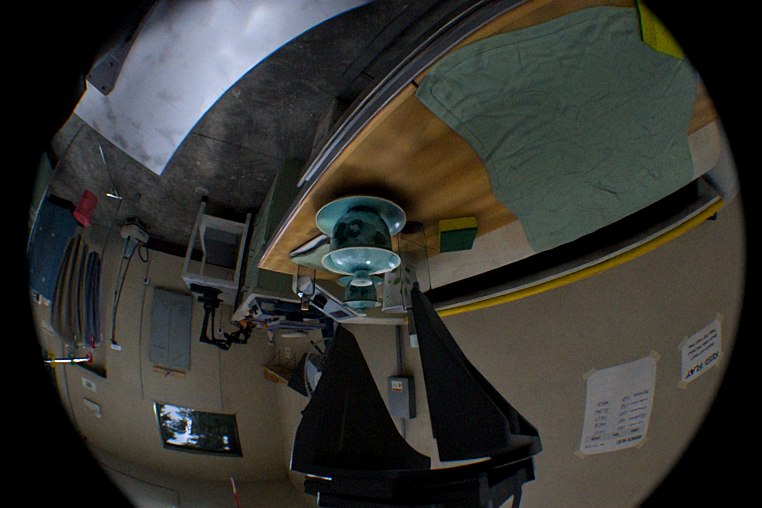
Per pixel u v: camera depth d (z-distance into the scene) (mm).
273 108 957
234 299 1871
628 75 74
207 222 1504
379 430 102
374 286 550
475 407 52
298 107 986
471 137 197
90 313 556
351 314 656
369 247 240
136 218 1472
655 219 236
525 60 110
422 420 818
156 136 159
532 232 349
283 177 1260
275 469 1896
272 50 125
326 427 80
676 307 227
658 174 156
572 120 154
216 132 992
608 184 227
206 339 1327
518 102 151
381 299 719
